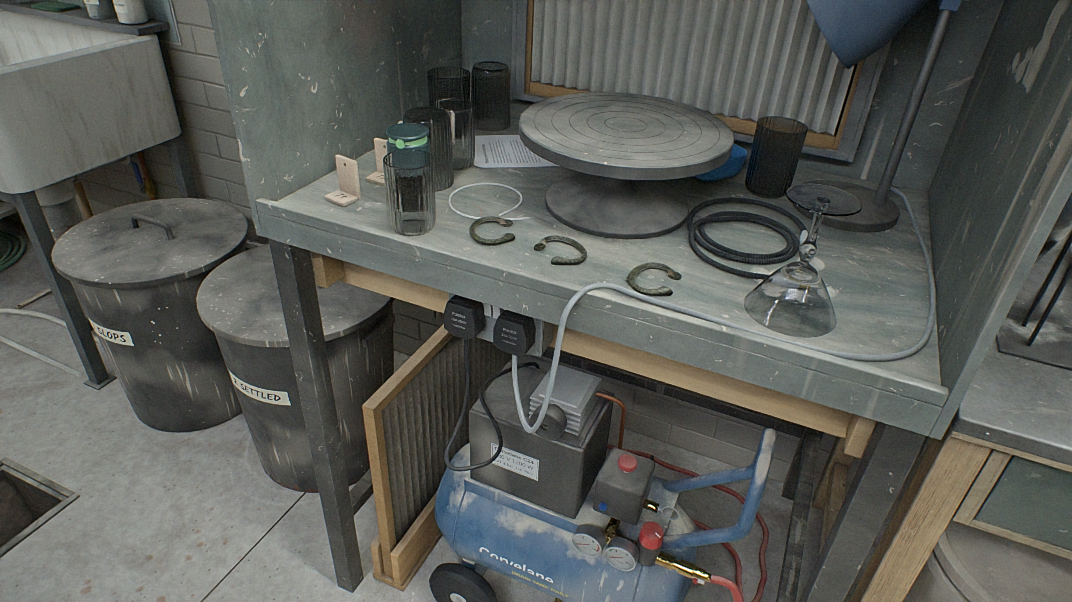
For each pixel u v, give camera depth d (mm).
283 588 1456
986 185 758
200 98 1949
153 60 1820
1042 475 745
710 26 1118
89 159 1732
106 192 2367
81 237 1639
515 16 1226
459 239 916
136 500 1627
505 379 1231
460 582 1333
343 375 1479
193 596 1431
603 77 1236
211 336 1688
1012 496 772
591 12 1189
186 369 1694
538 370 1257
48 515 1572
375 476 1292
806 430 1596
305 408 1171
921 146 1090
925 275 893
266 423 1534
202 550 1523
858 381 700
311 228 926
